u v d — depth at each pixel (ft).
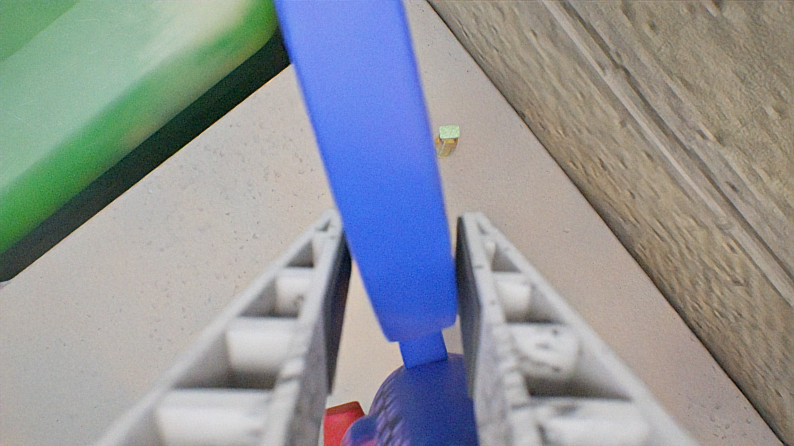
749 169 0.867
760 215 0.923
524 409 0.212
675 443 0.198
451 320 0.391
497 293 0.294
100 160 1.576
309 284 0.309
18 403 1.518
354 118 0.256
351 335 1.526
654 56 0.873
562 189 1.544
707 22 0.734
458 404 0.528
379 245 0.295
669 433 0.202
